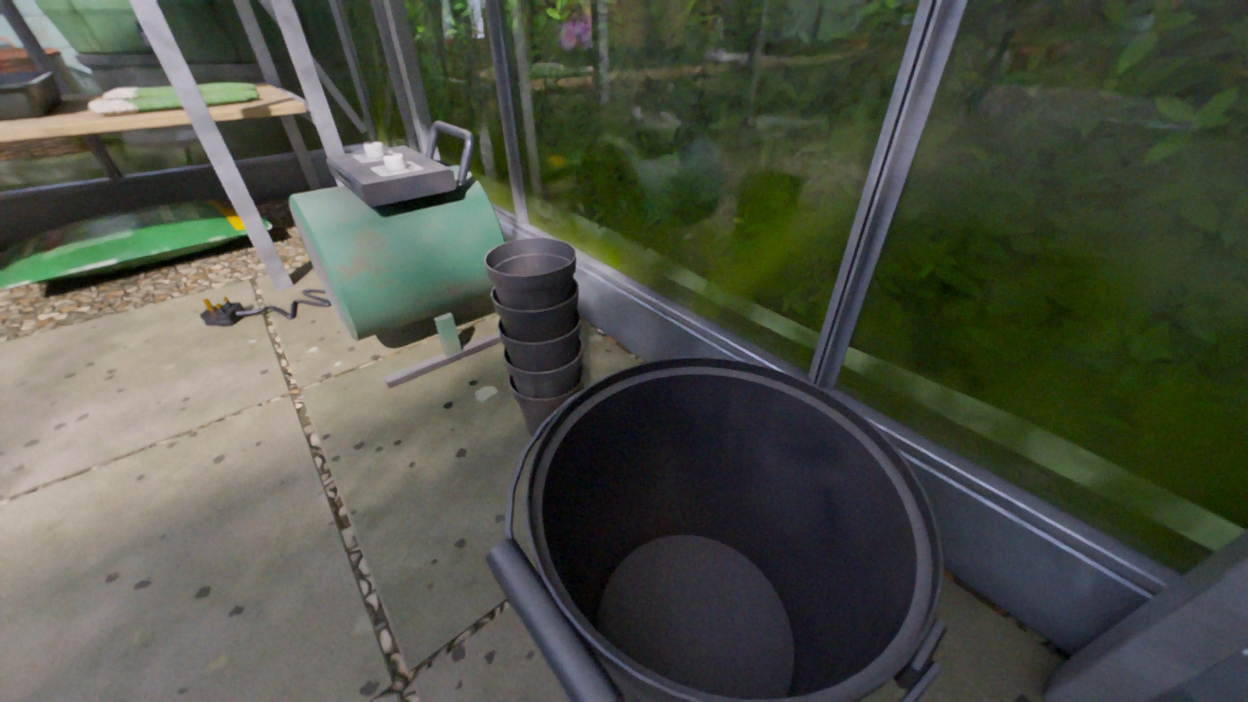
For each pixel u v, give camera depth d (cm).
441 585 41.6
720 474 40.7
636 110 87.7
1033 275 50.4
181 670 36.3
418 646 37.6
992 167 50.5
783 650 36.7
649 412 37.2
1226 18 36.4
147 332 75.9
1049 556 35.3
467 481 51.0
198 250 97.5
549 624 20.1
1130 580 32.2
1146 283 45.8
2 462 53.5
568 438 31.5
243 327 77.0
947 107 51.2
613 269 70.2
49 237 90.2
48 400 62.3
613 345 72.3
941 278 56.7
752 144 72.1
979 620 39.0
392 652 37.4
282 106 85.0
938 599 21.0
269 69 117.7
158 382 65.3
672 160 87.5
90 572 42.8
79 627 38.9
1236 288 40.1
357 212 55.1
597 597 39.0
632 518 41.6
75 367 68.2
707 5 69.1
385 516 47.5
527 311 43.3
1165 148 37.5
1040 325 53.5
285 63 133.0
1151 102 39.6
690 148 82.5
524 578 21.8
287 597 40.9
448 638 38.0
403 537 45.5
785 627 38.1
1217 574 24.4
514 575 22.0
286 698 34.8
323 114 86.5
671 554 43.4
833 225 65.7
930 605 21.3
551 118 109.1
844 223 64.1
